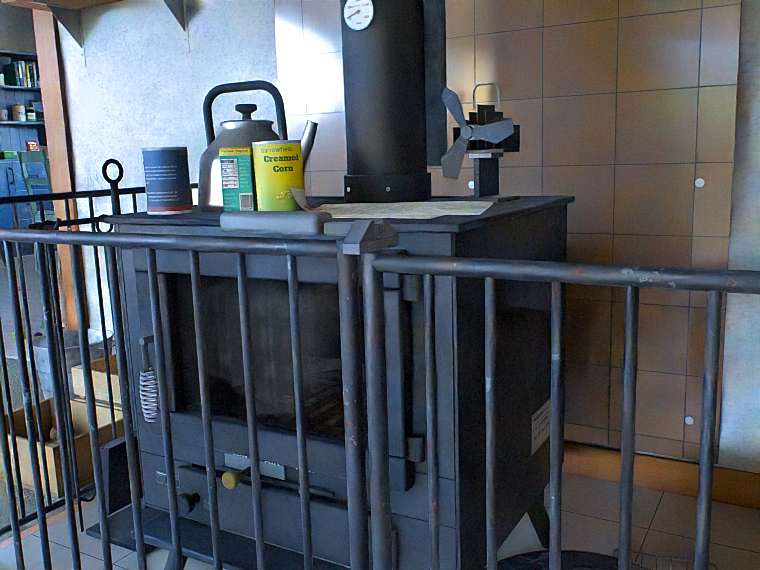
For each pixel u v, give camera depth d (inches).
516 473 46.28
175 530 30.75
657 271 19.14
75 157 97.60
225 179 44.72
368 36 49.82
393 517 40.71
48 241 31.54
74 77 95.07
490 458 22.62
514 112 65.09
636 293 19.64
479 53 65.78
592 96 61.51
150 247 28.52
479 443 40.38
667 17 57.64
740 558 54.32
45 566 36.08
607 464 67.40
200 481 47.20
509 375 44.01
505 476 44.48
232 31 81.06
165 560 56.68
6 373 57.76
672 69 58.09
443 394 37.77
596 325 64.64
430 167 70.11
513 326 44.11
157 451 49.77
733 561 53.97
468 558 39.98
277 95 49.09
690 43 57.14
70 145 97.62
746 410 61.06
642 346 62.94
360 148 51.61
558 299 20.67
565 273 20.31
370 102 50.60
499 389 42.64
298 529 43.61
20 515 65.77
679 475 64.28
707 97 57.18
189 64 84.97
